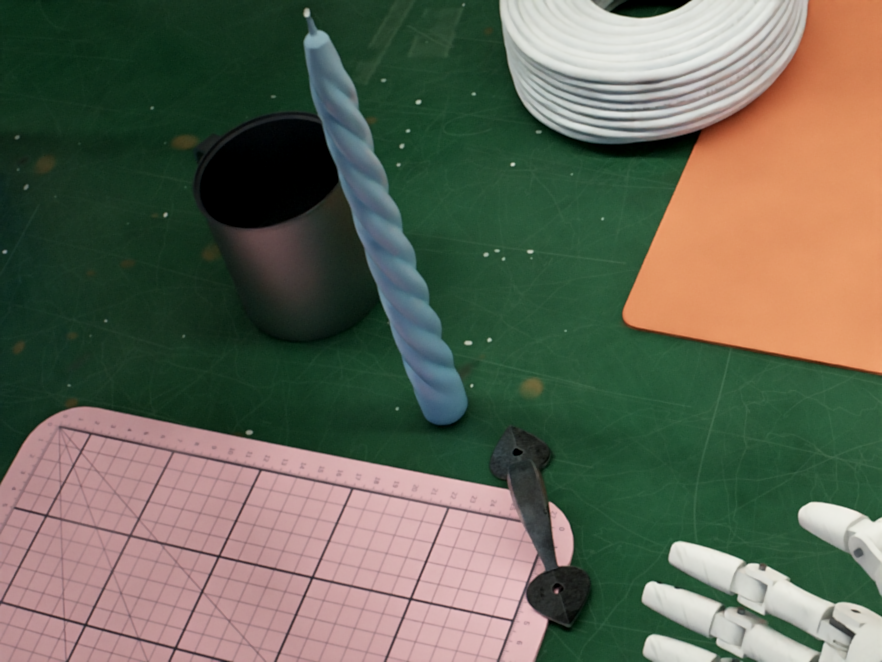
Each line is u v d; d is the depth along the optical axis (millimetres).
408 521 773
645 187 905
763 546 765
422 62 972
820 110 934
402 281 727
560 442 802
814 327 839
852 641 618
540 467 790
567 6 911
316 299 823
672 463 794
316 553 762
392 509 777
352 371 832
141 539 768
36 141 943
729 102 906
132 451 800
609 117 898
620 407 815
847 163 908
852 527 592
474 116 943
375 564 758
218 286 869
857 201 891
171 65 980
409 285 731
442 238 886
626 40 890
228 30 997
